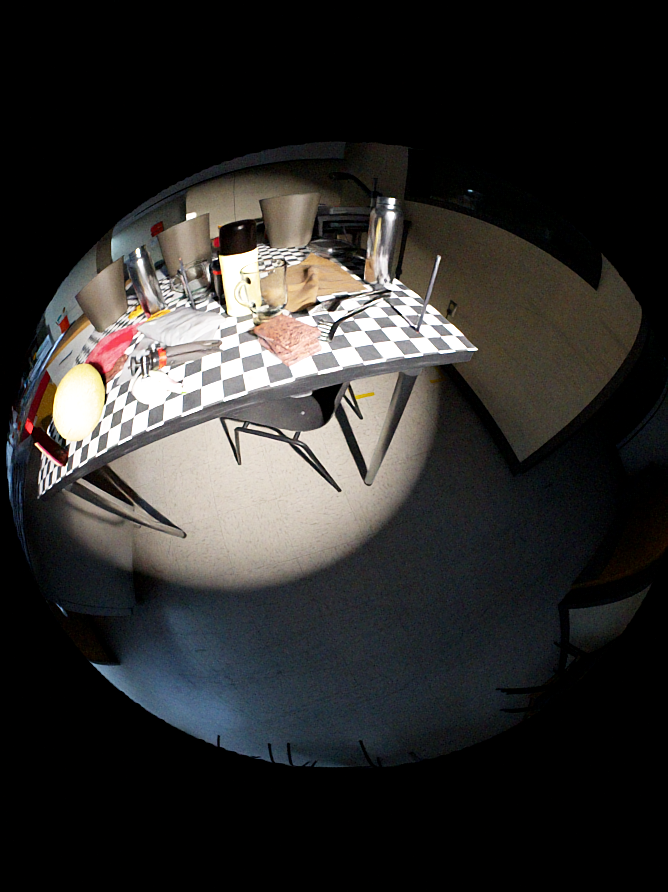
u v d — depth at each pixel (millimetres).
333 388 904
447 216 741
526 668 672
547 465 1317
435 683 740
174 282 567
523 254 549
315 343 356
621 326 277
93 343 461
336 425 1371
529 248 485
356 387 1496
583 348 566
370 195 862
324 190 1265
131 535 916
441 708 621
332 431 1354
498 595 970
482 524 1149
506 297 836
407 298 477
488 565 1050
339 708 668
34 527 197
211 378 347
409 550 1093
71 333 581
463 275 1005
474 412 1462
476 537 1119
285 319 372
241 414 848
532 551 1069
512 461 1262
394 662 827
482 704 569
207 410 334
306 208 500
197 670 698
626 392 1688
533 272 581
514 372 1039
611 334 367
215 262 327
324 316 422
